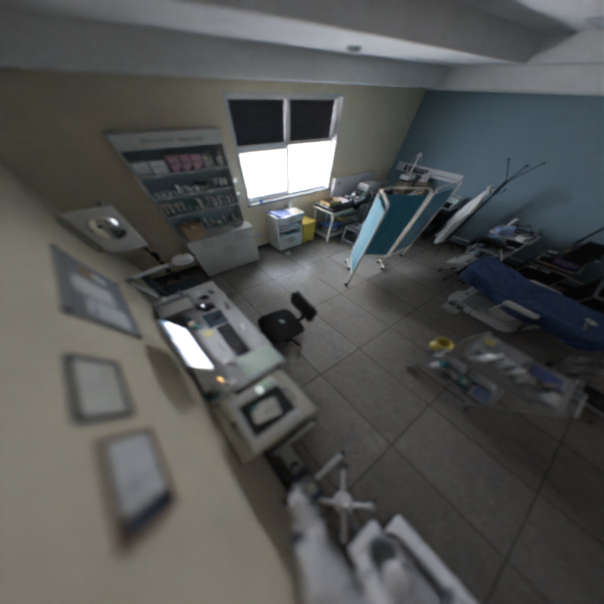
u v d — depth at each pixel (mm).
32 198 1429
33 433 455
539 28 1684
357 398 2015
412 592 976
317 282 3193
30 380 532
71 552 374
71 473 461
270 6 850
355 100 2539
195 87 1704
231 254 3001
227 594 563
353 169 3497
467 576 1291
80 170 1729
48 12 925
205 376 1480
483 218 3460
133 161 1800
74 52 1087
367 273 3379
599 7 1247
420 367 2256
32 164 1563
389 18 1107
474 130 2896
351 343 2446
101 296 1204
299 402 1398
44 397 531
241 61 1451
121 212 2140
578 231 2776
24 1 799
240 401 1227
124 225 1766
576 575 1304
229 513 804
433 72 2370
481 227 3562
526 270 3000
